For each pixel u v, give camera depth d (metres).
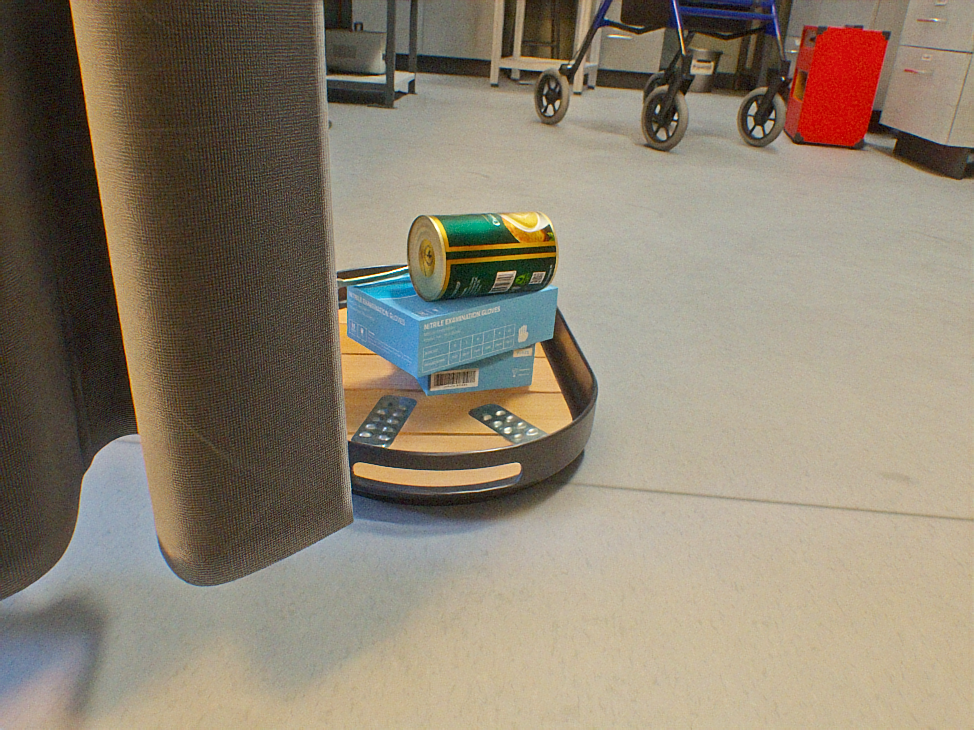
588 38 2.761
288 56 0.354
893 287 1.358
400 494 0.648
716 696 0.506
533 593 0.584
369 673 0.504
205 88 0.326
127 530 0.617
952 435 0.863
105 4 0.301
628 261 1.389
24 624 0.520
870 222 1.818
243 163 0.349
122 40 0.305
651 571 0.616
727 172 2.291
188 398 0.370
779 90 2.721
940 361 1.060
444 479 0.680
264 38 0.341
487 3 4.492
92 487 0.666
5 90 0.357
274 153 0.361
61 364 0.450
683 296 1.234
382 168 1.992
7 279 0.359
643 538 0.655
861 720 0.495
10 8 0.386
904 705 0.508
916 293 1.336
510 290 0.774
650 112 2.590
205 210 0.342
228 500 0.400
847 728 0.489
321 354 0.419
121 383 0.527
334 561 0.601
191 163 0.332
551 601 0.577
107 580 0.564
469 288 0.741
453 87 4.025
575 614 0.566
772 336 1.102
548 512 0.679
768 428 0.849
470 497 0.658
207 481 0.390
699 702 0.500
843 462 0.793
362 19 4.568
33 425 0.388
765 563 0.635
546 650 0.533
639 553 0.636
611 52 4.556
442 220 0.726
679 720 0.486
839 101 2.875
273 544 0.429
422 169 2.015
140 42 0.306
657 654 0.536
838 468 0.781
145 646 0.511
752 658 0.538
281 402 0.405
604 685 0.508
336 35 3.266
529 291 0.800
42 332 0.399
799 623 0.573
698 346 1.049
